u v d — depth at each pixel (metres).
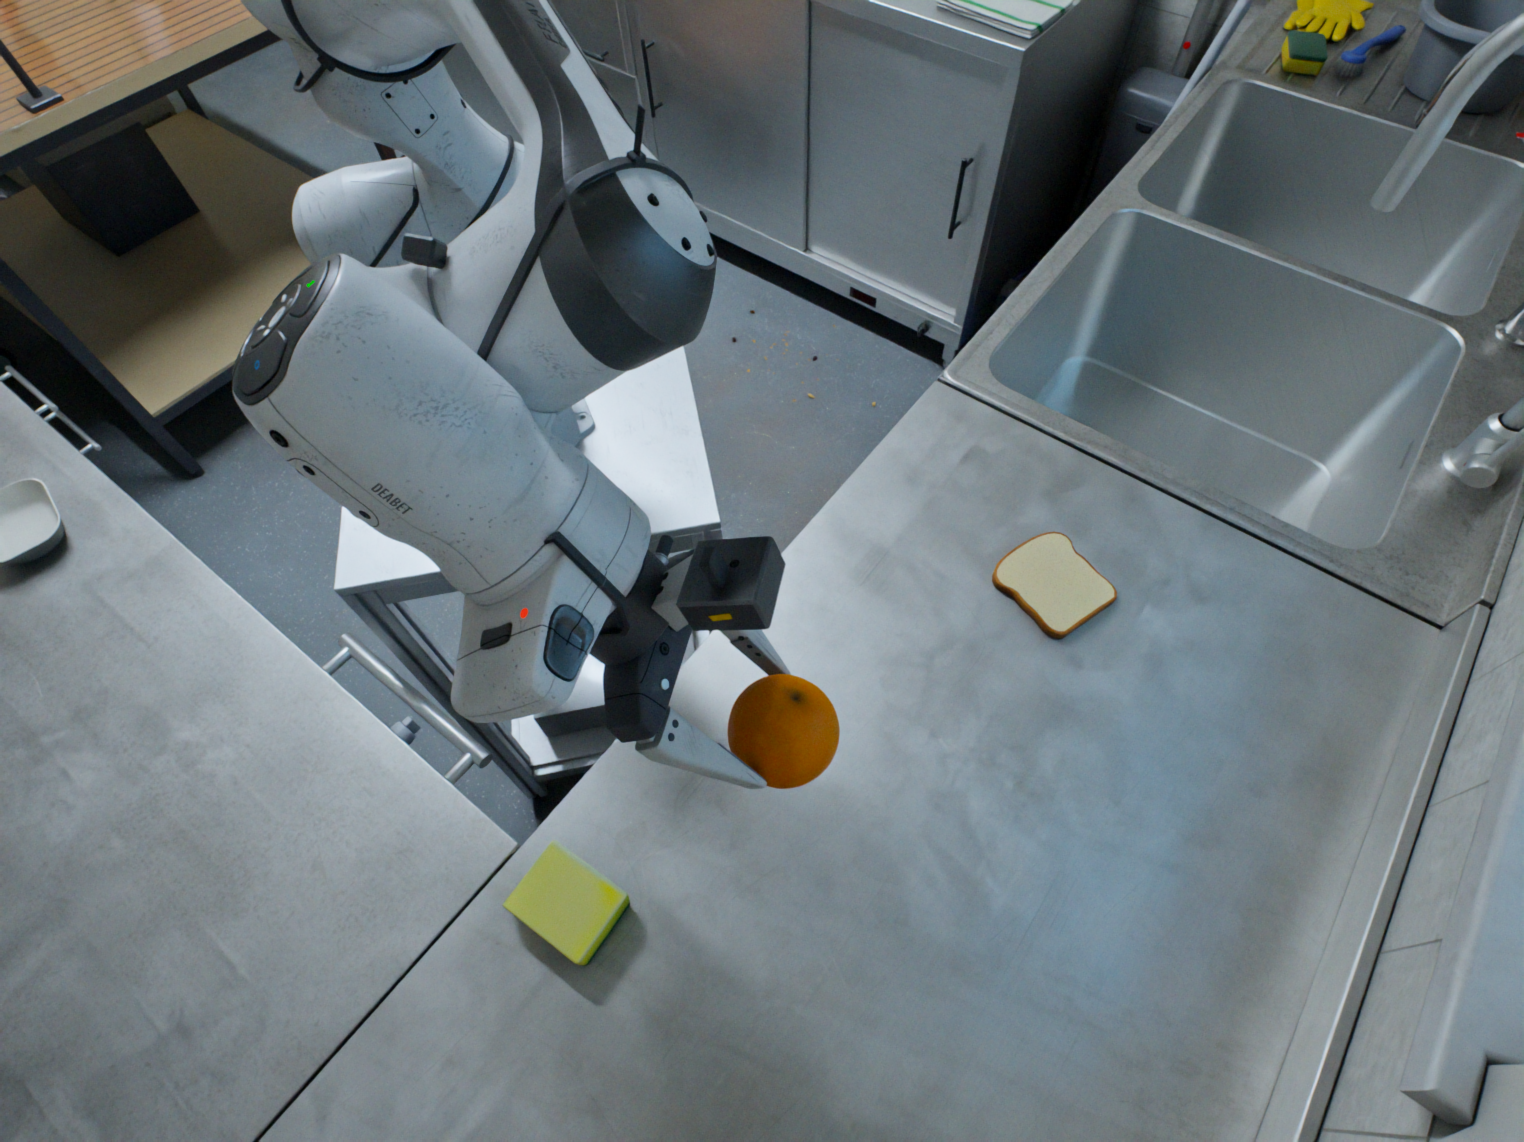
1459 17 1.558
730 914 0.756
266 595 2.001
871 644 0.903
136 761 0.845
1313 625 0.907
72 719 0.871
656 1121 0.671
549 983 0.727
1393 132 1.438
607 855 0.786
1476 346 1.132
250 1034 0.710
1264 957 0.729
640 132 0.342
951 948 0.737
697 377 2.377
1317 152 1.526
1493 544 0.900
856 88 1.905
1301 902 0.753
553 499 0.362
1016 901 0.758
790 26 1.878
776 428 2.266
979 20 1.651
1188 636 0.902
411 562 0.995
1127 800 0.806
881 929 0.747
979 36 1.626
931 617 0.920
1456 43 1.382
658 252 0.350
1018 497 1.009
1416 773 0.761
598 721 1.621
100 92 1.629
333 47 0.430
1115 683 0.873
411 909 0.763
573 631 0.365
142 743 0.855
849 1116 0.671
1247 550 0.961
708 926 0.751
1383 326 1.208
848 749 0.839
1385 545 0.959
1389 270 1.581
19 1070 0.698
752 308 2.533
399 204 0.765
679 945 0.742
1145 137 2.021
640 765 0.834
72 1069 0.698
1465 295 1.310
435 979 0.731
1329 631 0.902
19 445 1.081
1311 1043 0.662
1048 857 0.778
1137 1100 0.673
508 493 0.350
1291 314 1.277
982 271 2.073
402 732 0.955
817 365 2.395
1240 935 0.739
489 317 0.368
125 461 2.240
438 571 0.988
